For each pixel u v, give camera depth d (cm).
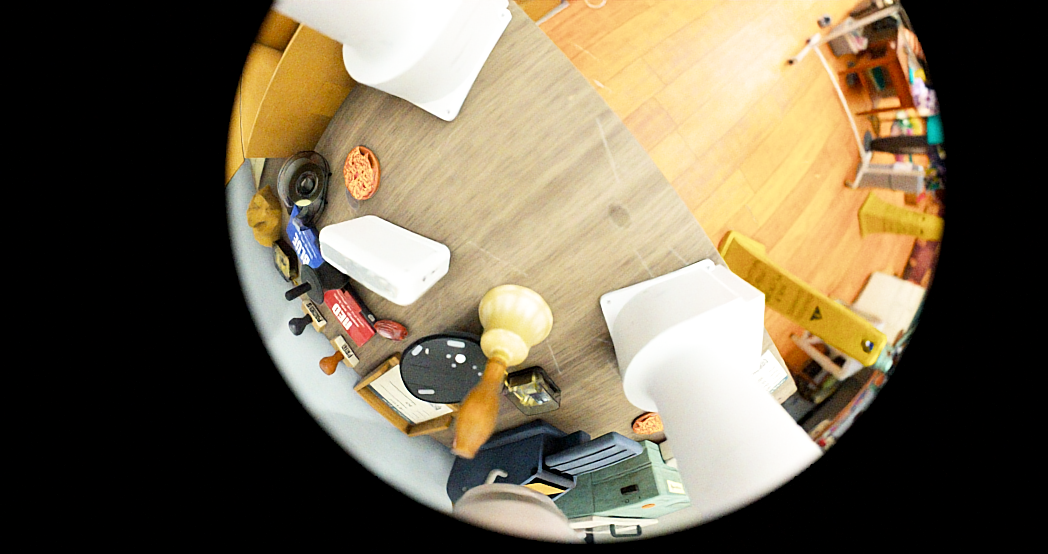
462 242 22.6
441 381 17.0
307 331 20.0
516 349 17.8
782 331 125.3
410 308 22.8
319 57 13.4
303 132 17.3
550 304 23.5
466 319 23.2
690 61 109.7
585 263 23.3
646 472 19.2
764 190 116.3
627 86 109.1
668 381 13.9
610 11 106.1
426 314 22.9
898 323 67.0
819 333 49.9
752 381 10.9
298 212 19.2
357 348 22.7
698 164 113.3
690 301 18.4
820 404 97.1
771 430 6.5
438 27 13.8
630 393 16.5
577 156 22.6
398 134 21.5
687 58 109.5
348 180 20.5
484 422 9.9
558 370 24.1
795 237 119.9
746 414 8.3
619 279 23.6
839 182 120.1
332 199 21.4
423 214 22.2
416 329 23.0
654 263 23.7
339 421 13.0
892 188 87.2
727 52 110.3
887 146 97.5
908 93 61.1
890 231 95.3
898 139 86.0
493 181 22.4
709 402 10.3
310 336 20.0
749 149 114.3
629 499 15.4
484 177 22.3
